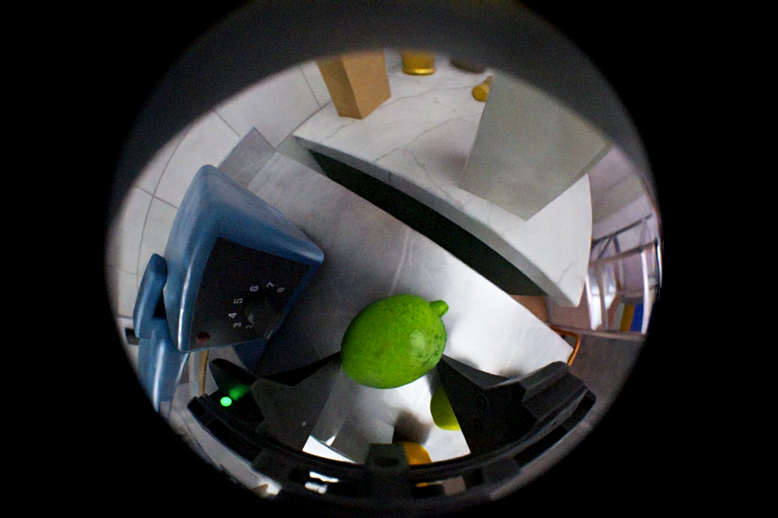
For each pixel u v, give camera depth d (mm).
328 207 166
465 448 68
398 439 89
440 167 157
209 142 114
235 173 175
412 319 77
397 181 177
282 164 204
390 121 189
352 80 137
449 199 147
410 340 70
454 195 147
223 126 118
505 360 99
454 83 208
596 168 438
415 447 69
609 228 444
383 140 180
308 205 171
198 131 87
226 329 64
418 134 175
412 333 72
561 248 111
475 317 117
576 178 52
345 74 127
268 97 145
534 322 102
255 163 197
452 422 59
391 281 136
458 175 152
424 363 69
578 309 420
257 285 78
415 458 54
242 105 121
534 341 96
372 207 157
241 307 72
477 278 125
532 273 130
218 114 99
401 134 179
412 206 230
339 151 192
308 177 184
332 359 83
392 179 180
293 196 180
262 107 150
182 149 79
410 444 74
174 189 94
